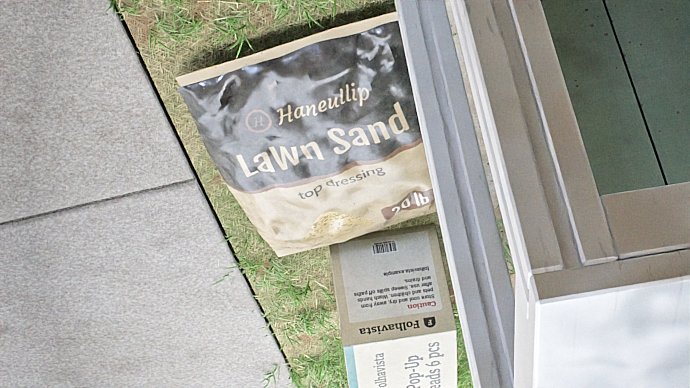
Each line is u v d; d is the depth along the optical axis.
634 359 0.634
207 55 1.660
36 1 1.521
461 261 1.017
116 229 1.866
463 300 0.996
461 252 1.022
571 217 0.609
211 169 1.816
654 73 1.474
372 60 1.652
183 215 1.871
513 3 0.692
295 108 1.664
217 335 2.115
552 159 0.632
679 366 0.648
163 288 1.993
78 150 1.727
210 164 1.808
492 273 1.011
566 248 0.606
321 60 1.642
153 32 1.604
